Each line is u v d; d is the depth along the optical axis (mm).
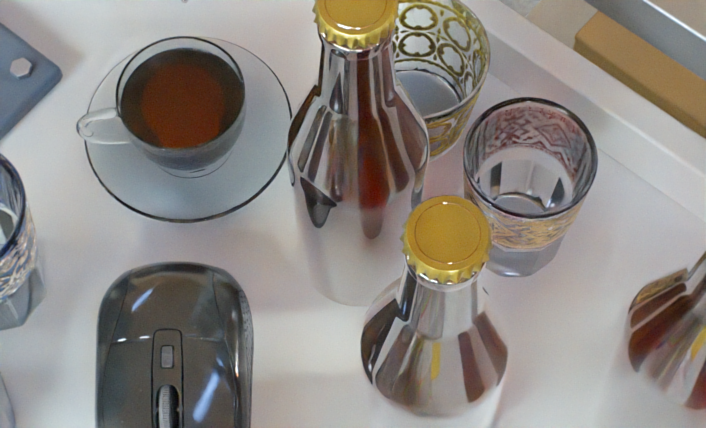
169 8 798
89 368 716
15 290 681
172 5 798
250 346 709
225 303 695
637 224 745
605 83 732
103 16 796
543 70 738
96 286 733
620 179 755
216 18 795
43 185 756
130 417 679
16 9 798
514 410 706
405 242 495
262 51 787
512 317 725
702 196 726
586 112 741
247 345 699
